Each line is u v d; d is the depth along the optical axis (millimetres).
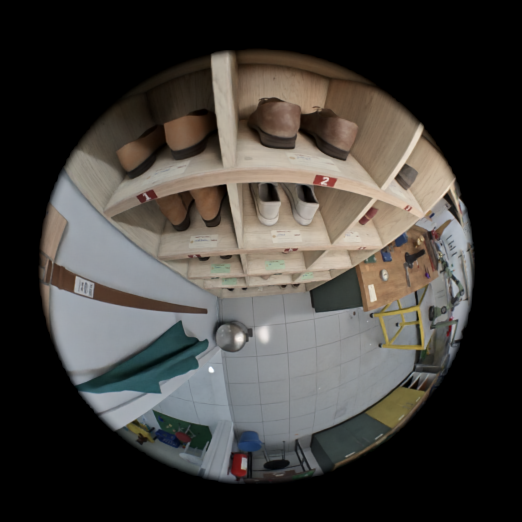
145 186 165
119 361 182
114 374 122
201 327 888
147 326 359
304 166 176
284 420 955
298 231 440
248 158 179
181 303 656
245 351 1298
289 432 856
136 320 311
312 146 214
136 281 341
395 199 187
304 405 1037
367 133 137
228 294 1421
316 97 177
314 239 433
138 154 140
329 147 182
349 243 434
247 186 511
